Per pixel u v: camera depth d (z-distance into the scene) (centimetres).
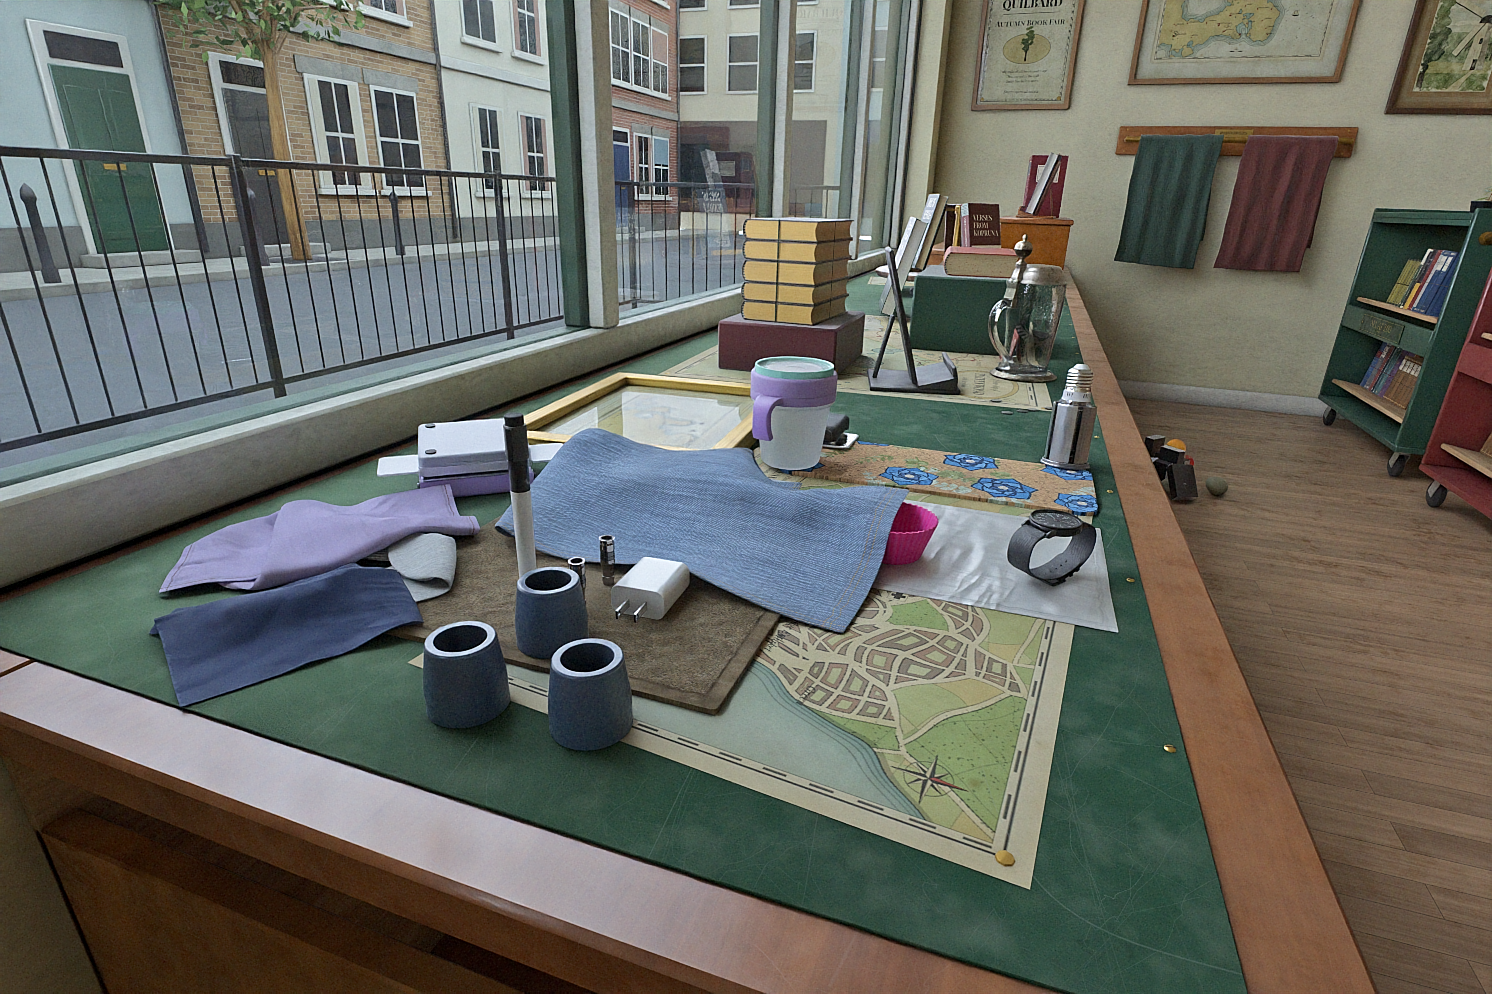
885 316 192.8
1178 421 347.3
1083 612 53.9
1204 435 326.6
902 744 40.4
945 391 114.7
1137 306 374.7
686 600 53.4
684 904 31.1
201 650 46.1
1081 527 55.7
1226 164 343.3
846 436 90.8
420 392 88.4
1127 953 29.3
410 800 36.1
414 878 32.3
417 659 46.5
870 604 54.4
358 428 80.7
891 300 182.4
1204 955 29.3
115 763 38.1
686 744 39.9
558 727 39.2
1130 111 348.8
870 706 43.3
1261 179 332.4
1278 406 367.1
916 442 91.7
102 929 48.6
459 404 95.0
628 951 29.3
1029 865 33.1
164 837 54.4
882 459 83.9
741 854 33.3
